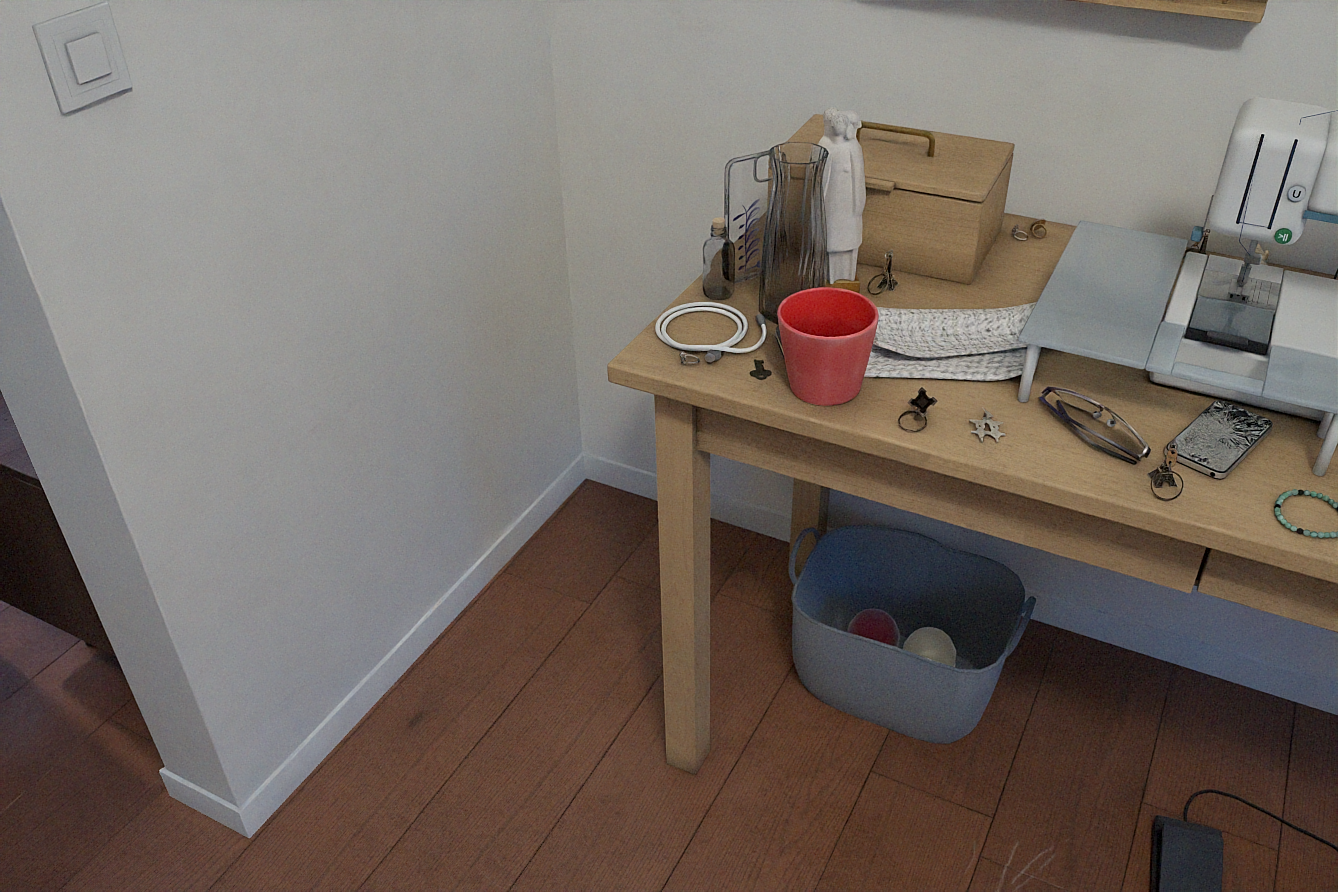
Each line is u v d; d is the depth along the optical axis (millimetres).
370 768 1777
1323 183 1102
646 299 2037
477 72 1696
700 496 1454
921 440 1190
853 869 1619
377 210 1580
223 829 1692
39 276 1148
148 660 1518
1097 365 1299
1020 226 1588
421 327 1739
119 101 1176
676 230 1927
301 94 1398
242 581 1533
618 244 2000
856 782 1739
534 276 1989
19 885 1620
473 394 1916
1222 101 1428
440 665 1948
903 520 2034
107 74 1147
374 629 1838
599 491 2321
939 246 1444
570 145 1934
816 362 1198
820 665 1784
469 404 1913
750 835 1668
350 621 1774
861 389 1269
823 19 1613
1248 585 1139
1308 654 1794
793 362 1221
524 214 1910
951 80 1574
